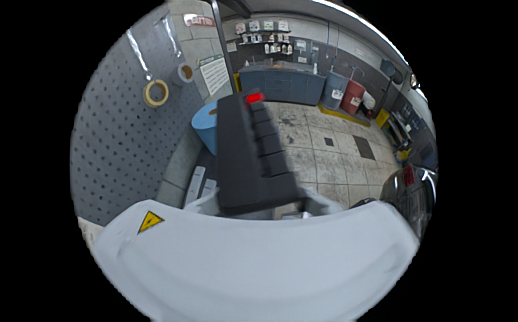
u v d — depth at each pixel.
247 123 0.088
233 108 0.099
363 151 1.442
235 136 0.085
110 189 0.102
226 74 0.753
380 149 1.374
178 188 0.469
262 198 0.065
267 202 0.067
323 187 1.288
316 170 1.421
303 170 1.450
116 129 0.115
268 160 0.077
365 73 0.931
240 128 0.087
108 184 0.096
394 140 1.210
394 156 1.168
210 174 0.563
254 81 1.894
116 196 0.124
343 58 0.988
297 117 2.007
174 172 0.440
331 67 1.258
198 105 0.519
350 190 1.177
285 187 0.068
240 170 0.073
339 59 1.078
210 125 0.411
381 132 1.619
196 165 0.605
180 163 0.479
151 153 0.285
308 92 1.848
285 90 1.966
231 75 0.841
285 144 1.700
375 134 1.606
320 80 1.484
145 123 0.232
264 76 1.750
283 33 0.999
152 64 0.141
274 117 2.059
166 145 0.359
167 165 0.377
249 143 0.080
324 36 0.708
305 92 1.873
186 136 0.500
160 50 0.126
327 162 1.455
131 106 0.148
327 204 0.061
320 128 1.808
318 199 0.069
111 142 0.104
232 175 0.073
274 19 0.671
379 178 1.102
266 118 0.092
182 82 0.295
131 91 0.122
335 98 1.665
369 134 1.625
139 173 0.233
